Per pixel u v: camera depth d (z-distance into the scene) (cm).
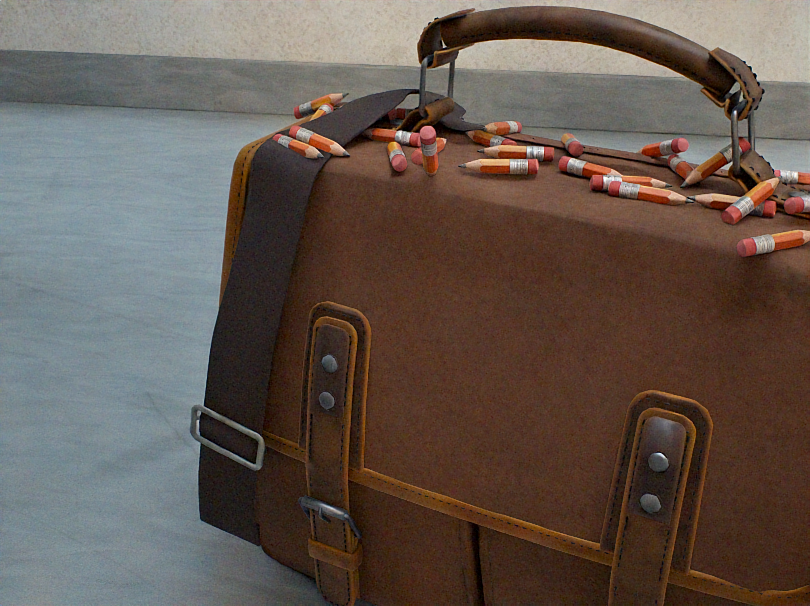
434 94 67.1
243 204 62.3
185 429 90.6
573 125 152.0
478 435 58.1
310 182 58.7
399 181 56.8
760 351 50.2
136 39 157.3
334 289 60.7
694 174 55.2
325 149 59.5
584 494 55.9
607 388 54.0
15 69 161.5
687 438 52.0
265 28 153.4
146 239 122.4
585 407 54.7
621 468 54.3
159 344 102.5
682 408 52.3
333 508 63.9
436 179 56.2
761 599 53.4
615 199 53.6
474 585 63.6
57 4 156.6
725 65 52.1
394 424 60.6
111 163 142.5
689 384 52.1
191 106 159.9
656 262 51.4
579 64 148.8
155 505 82.1
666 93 147.6
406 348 58.9
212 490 68.3
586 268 53.2
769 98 145.7
